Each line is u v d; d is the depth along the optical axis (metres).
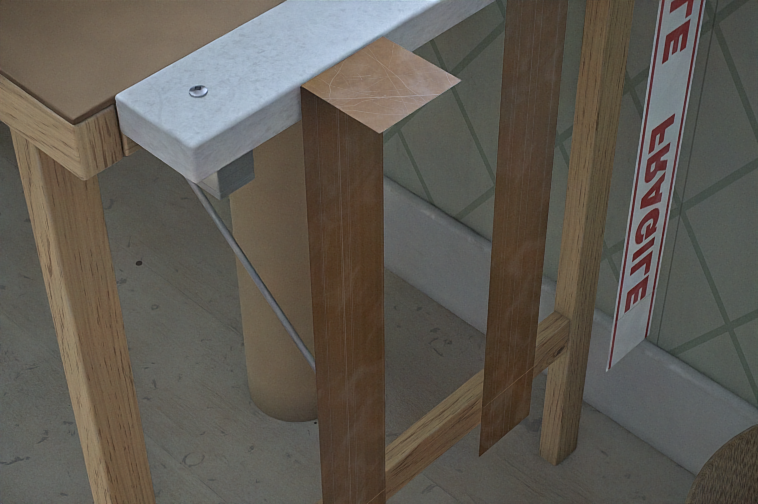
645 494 1.387
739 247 1.225
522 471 1.408
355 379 0.756
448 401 1.208
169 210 1.680
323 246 0.675
